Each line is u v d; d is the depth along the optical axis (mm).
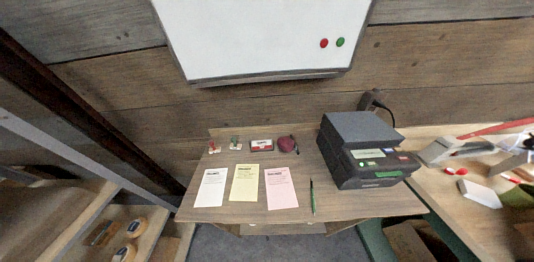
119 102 577
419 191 517
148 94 551
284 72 473
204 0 333
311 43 408
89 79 496
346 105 595
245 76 483
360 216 358
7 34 399
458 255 444
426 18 364
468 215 415
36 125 677
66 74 479
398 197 386
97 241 642
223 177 504
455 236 424
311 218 368
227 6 343
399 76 494
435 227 514
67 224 404
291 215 380
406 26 381
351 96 561
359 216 359
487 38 395
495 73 476
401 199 381
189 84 523
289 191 439
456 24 372
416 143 696
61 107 615
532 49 413
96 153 872
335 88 537
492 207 421
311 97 568
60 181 567
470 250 388
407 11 355
